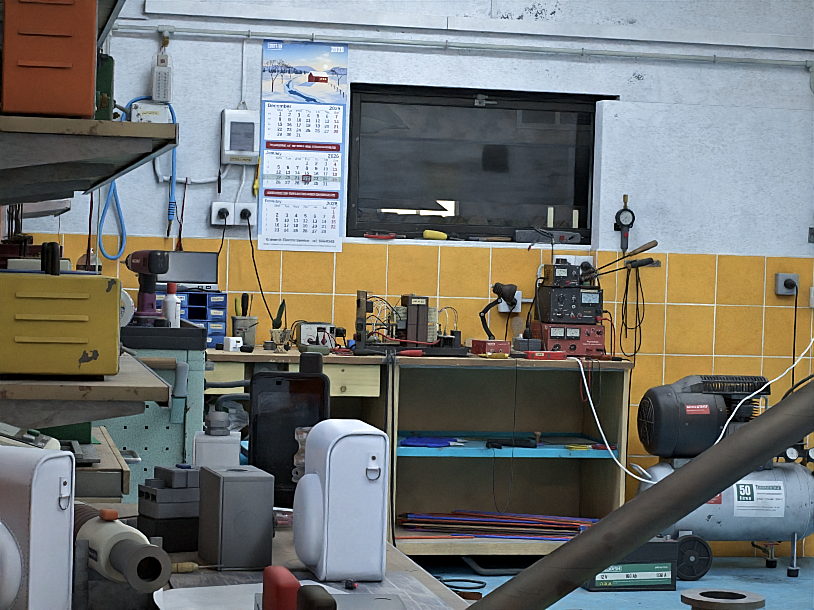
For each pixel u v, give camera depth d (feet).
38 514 4.550
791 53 25.792
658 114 25.092
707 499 2.087
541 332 24.212
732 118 25.304
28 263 13.470
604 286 24.993
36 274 7.959
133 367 8.786
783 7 25.747
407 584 5.492
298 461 6.241
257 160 24.160
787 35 25.669
